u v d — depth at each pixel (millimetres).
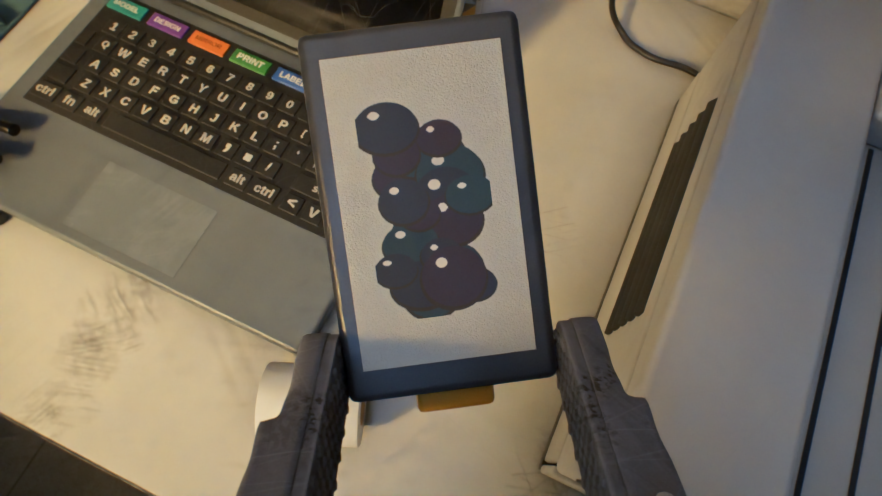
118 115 478
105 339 433
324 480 140
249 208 458
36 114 476
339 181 162
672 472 123
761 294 290
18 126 458
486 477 416
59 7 536
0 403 413
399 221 163
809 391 275
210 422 417
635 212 487
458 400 177
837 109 333
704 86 440
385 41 159
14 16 525
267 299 433
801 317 287
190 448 410
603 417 136
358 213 163
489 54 160
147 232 446
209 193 461
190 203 456
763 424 268
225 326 442
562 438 382
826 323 314
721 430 265
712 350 279
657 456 126
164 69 497
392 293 165
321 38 159
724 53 422
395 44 160
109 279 449
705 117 381
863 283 324
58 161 462
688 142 393
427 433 424
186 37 511
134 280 450
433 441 422
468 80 160
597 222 492
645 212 446
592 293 469
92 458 404
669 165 428
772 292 291
